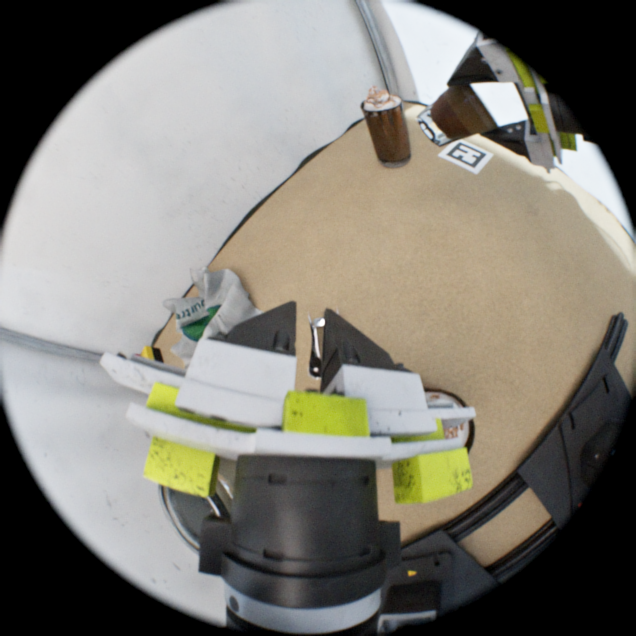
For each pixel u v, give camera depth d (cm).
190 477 6.5
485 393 24.5
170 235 42.2
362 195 40.7
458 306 29.1
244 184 46.9
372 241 37.4
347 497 5.3
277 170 48.2
